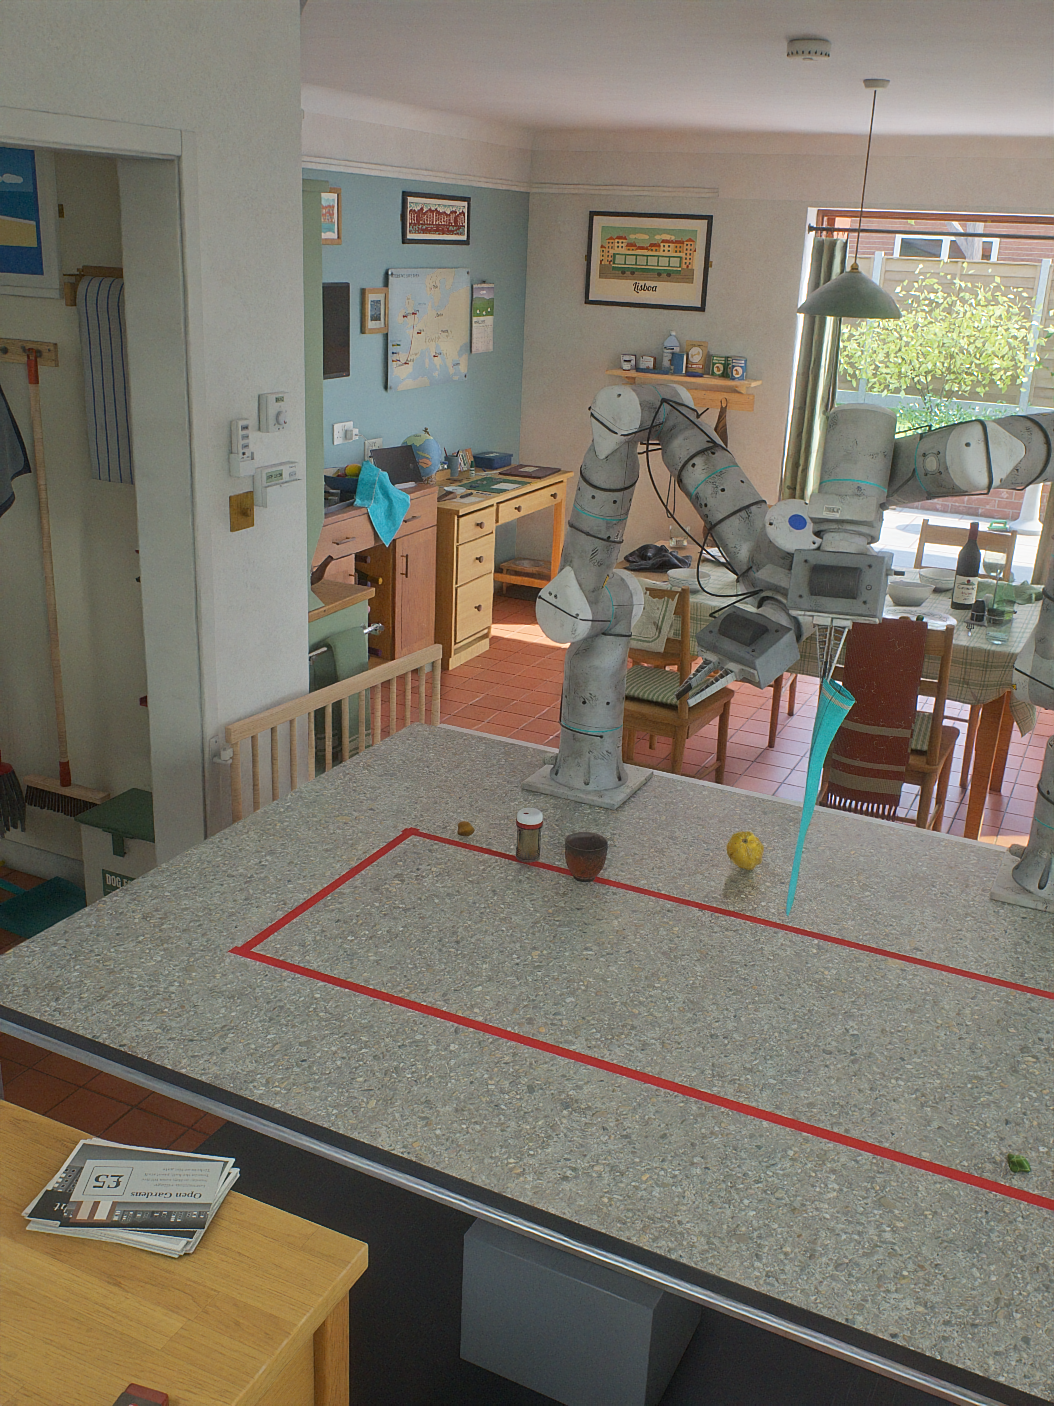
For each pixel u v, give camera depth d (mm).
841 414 1929
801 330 6682
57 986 1925
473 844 2429
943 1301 1419
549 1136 1651
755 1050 1846
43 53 2379
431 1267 2267
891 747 3888
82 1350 1235
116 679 3668
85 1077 3100
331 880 2272
